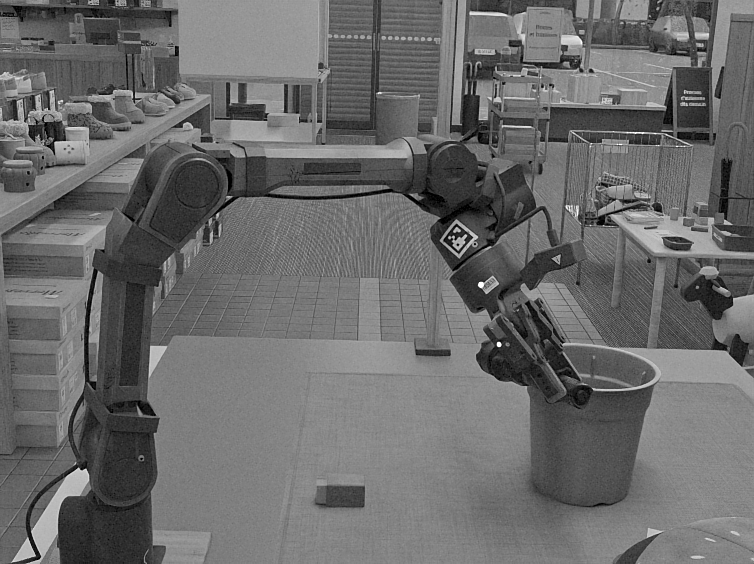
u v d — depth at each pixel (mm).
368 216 7161
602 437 1145
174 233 895
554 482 1185
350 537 1097
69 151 4158
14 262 3554
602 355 1263
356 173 981
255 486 1207
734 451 1345
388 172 997
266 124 10353
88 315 954
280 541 1084
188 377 1546
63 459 3277
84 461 953
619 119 11387
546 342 1102
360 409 1443
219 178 900
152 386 1506
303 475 1236
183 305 4961
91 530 966
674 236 4481
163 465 1253
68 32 11729
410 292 5308
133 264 902
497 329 1002
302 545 1078
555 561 1063
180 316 4782
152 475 948
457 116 12037
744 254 4340
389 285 5426
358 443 1331
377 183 1000
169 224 890
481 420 1419
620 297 5343
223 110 11993
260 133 9642
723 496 1218
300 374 1574
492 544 1092
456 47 11815
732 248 4383
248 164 927
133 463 935
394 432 1369
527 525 1135
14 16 11671
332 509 1156
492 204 1063
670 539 912
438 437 1358
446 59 1568
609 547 1094
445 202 1032
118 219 908
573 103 11395
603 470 1162
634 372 1235
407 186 1015
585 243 6553
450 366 1630
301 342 1721
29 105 4717
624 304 5218
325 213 7214
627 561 912
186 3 8811
